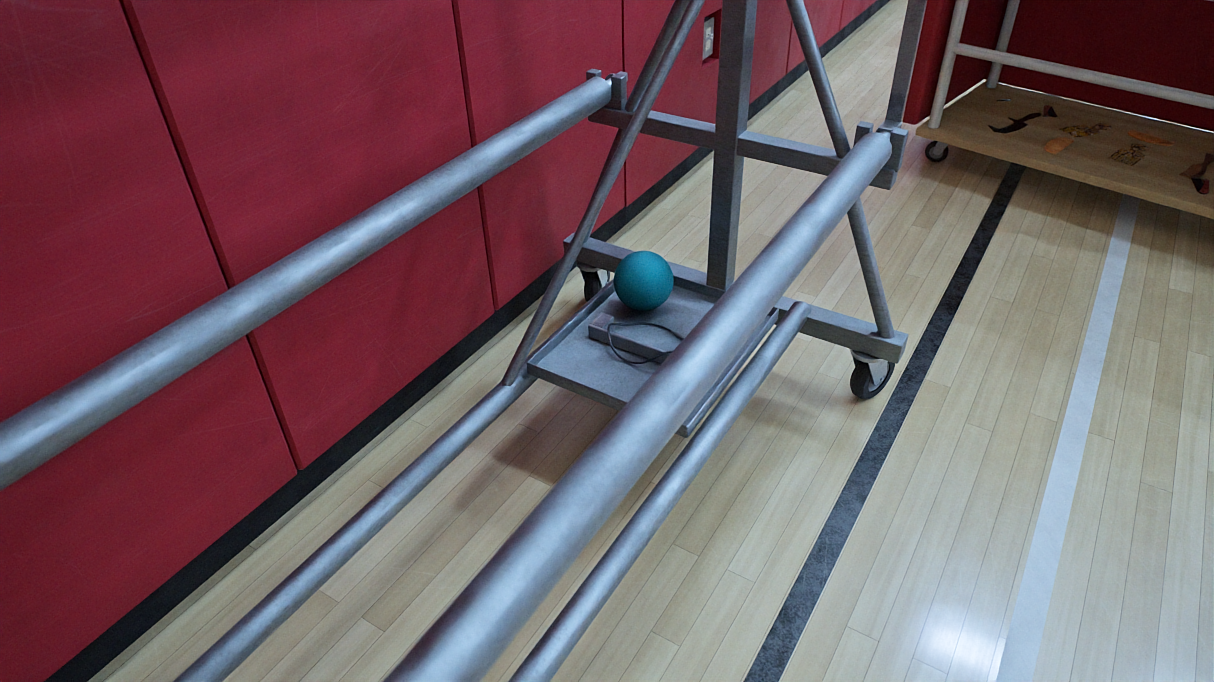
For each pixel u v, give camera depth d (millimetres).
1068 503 1603
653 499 1350
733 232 1783
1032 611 1416
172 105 1129
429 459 1437
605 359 1635
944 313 2112
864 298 2174
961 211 2532
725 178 1695
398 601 1465
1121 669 1328
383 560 1537
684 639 1391
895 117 1538
